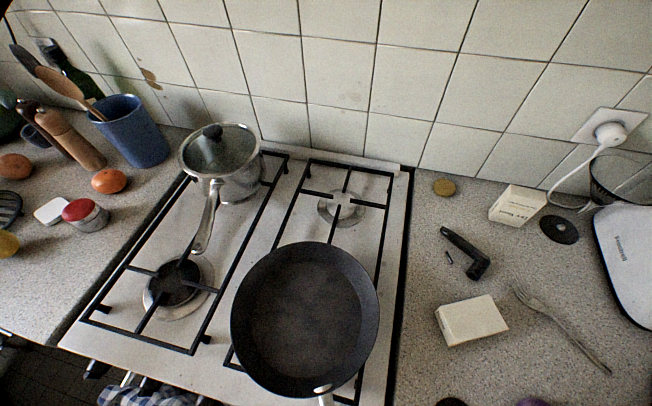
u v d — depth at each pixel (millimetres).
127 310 512
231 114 730
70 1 580
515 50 452
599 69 445
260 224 626
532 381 436
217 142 560
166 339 481
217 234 611
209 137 536
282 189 689
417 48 489
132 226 616
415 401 421
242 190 595
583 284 531
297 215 641
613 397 421
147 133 670
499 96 518
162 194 672
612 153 554
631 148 536
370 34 488
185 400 550
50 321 494
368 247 590
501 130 574
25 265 560
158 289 510
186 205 660
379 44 500
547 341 471
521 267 553
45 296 521
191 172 537
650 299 445
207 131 542
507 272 547
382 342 477
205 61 617
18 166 676
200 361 461
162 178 704
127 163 738
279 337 441
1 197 668
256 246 592
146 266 565
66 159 748
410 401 421
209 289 494
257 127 745
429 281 536
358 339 437
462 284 532
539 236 596
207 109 737
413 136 642
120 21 589
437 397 424
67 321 502
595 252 572
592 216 616
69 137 640
